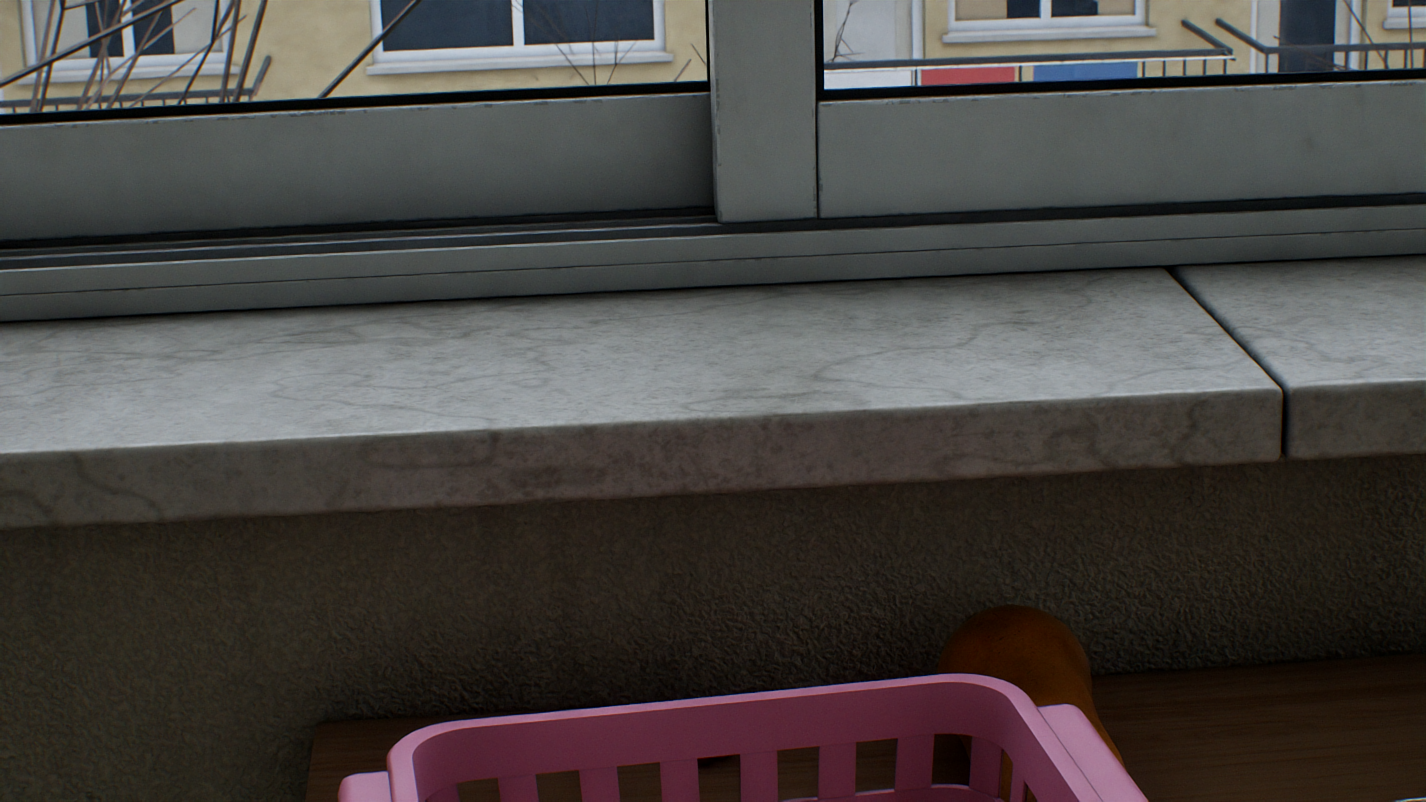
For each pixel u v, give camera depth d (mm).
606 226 1106
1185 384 940
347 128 1089
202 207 1093
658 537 1036
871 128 1079
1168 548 1057
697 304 1059
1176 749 994
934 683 866
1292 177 1101
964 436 928
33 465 900
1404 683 1045
